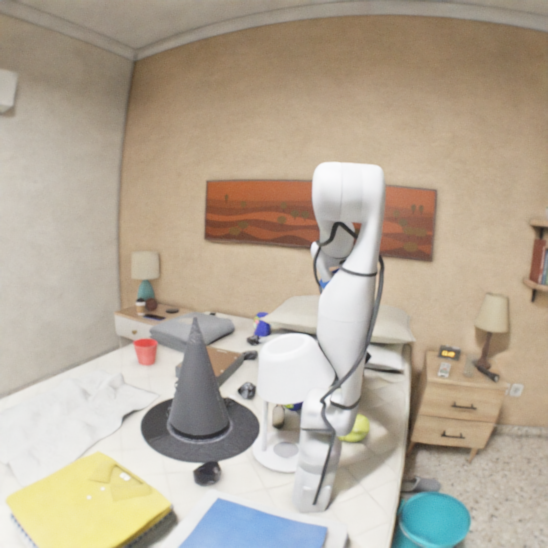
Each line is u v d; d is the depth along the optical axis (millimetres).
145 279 2289
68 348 2181
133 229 2483
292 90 1804
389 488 701
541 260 1246
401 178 1660
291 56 1757
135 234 2481
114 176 2406
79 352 2286
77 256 2198
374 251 476
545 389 1437
